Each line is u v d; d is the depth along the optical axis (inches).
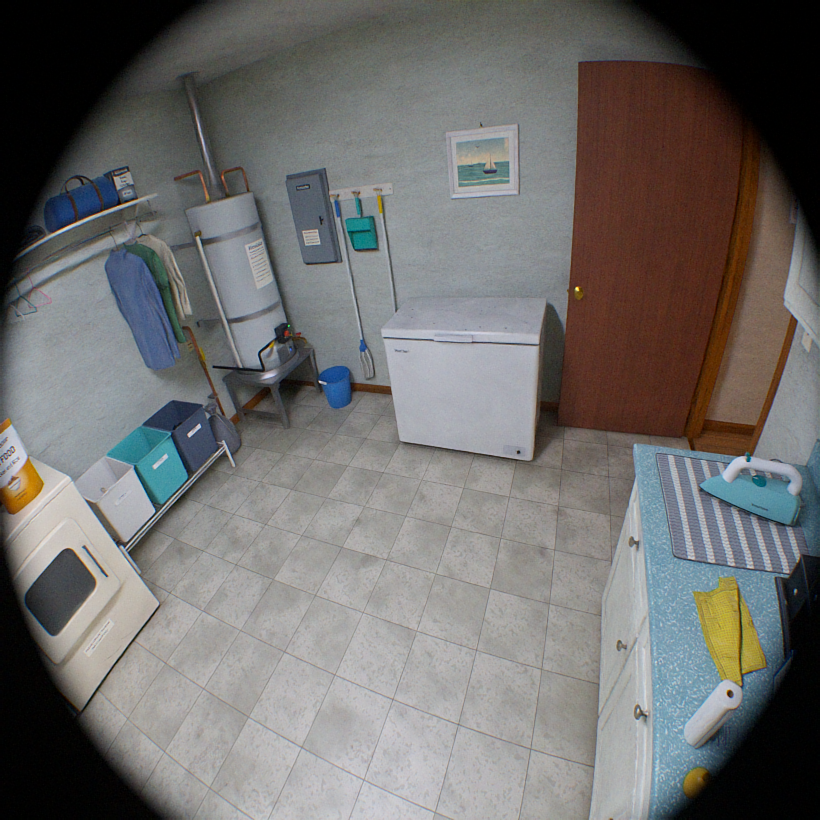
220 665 69.89
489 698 60.87
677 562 36.16
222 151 112.42
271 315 118.71
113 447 95.60
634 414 101.97
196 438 104.27
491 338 86.41
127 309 90.02
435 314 98.49
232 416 135.55
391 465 108.85
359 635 72.29
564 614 69.99
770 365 87.09
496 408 95.76
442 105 86.44
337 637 72.45
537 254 96.82
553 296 100.79
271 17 65.72
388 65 85.42
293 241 120.83
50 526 57.69
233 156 112.11
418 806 50.33
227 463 119.61
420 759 55.22
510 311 93.72
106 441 93.60
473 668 65.02
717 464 44.84
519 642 67.34
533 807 48.20
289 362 127.30
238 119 105.11
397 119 91.55
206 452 108.24
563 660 63.67
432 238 104.62
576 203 81.12
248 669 68.96
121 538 85.67
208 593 83.06
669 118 66.42
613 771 37.64
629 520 51.96
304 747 57.98
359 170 101.75
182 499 108.91
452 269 107.12
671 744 24.67
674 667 28.91
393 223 106.33
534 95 78.75
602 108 69.98
